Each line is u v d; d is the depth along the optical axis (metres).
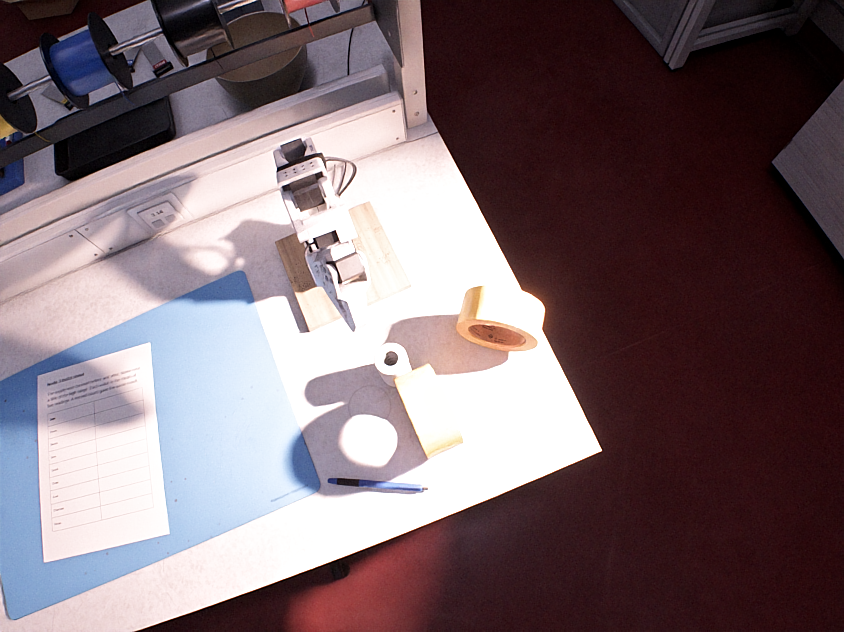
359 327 0.554
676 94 1.985
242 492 0.679
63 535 0.671
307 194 0.500
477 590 1.414
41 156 0.932
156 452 0.705
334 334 0.754
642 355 1.618
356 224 0.804
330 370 0.735
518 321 0.626
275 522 0.666
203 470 0.693
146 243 0.836
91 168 0.888
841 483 1.429
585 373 1.612
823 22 1.924
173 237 0.836
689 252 1.734
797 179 1.644
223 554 0.655
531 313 0.638
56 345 0.781
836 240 1.579
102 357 0.763
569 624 1.364
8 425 0.736
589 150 1.910
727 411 1.535
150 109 0.944
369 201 0.818
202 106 0.938
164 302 0.794
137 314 0.790
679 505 1.452
